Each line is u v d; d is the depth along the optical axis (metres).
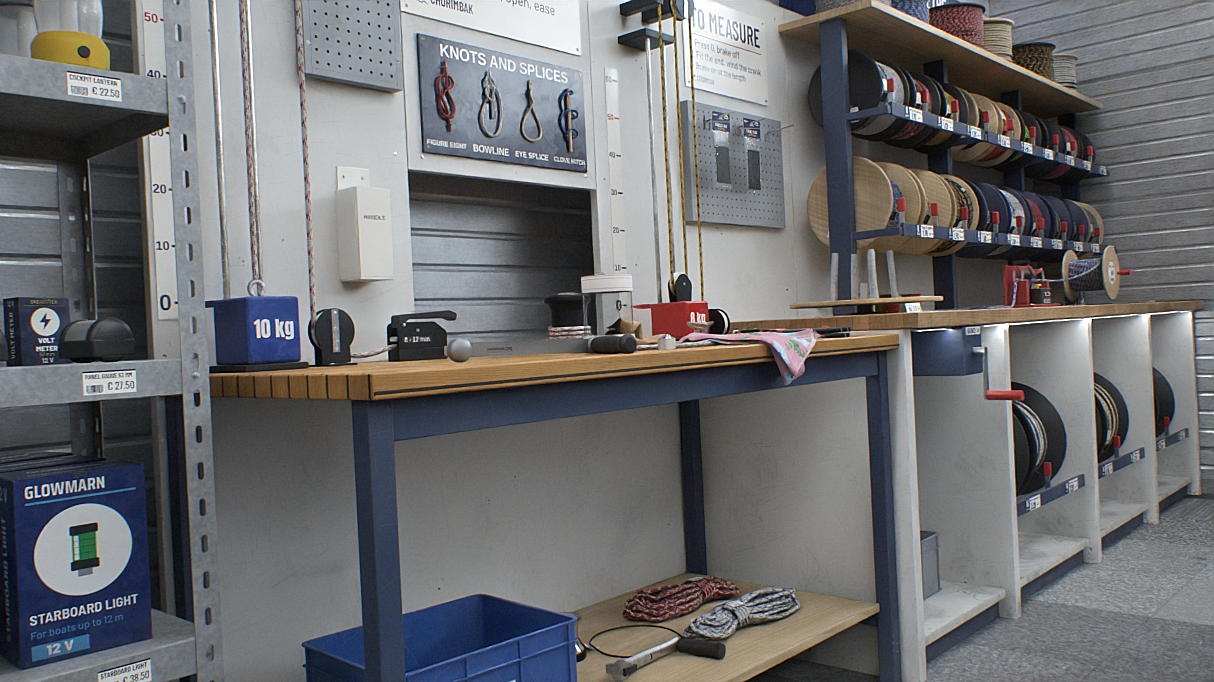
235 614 1.806
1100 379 4.098
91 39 1.320
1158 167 4.679
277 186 1.896
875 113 3.094
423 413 1.371
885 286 3.801
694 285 2.904
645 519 2.667
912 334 2.640
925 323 2.371
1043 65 4.398
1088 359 3.422
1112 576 3.255
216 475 1.788
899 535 2.397
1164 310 4.041
